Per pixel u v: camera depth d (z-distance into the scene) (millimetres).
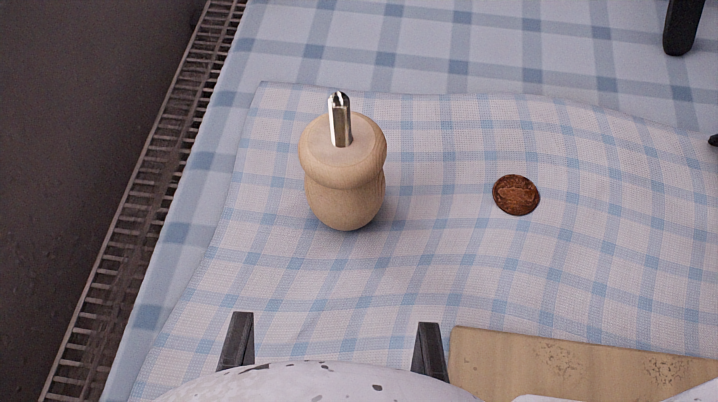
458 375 214
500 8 338
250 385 80
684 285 245
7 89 328
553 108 295
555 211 264
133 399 219
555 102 297
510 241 256
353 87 305
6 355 356
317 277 247
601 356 217
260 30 328
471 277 247
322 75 310
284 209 263
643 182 272
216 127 291
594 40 325
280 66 313
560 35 327
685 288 244
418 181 273
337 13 335
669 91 305
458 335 222
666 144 283
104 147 444
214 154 282
